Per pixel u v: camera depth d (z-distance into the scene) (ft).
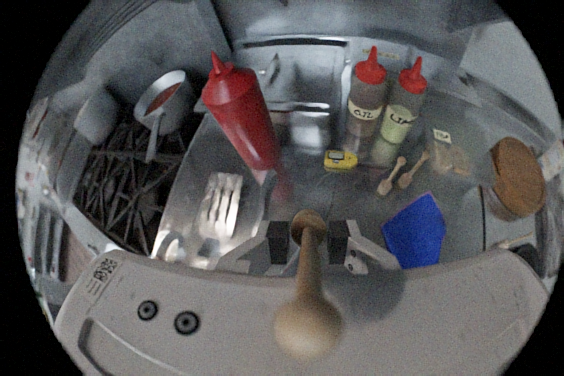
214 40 1.348
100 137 1.907
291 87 1.194
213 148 1.394
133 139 1.839
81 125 1.501
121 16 0.768
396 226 1.000
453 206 0.990
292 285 0.175
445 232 0.925
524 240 0.730
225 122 0.820
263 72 1.197
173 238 1.119
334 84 1.174
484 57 0.880
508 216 0.852
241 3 1.183
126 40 1.106
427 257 0.871
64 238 5.095
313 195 1.155
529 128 1.016
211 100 0.705
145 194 1.469
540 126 0.822
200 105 1.294
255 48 1.515
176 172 1.542
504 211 0.876
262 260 0.293
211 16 1.162
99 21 0.659
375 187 1.118
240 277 0.186
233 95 0.694
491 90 1.075
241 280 0.181
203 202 1.241
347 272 0.972
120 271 0.166
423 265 0.863
